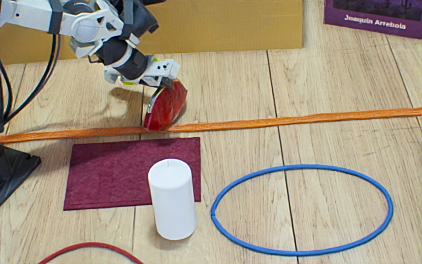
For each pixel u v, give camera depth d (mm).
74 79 1643
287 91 1563
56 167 1426
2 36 1653
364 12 1689
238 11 1621
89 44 1297
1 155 1361
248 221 1290
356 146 1420
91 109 1557
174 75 1359
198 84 1601
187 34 1662
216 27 1649
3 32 1647
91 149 1454
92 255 1253
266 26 1644
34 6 1199
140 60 1351
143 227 1294
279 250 1227
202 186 1363
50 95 1603
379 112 1488
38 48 1679
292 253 1221
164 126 1472
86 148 1457
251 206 1317
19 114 1559
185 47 1685
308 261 1215
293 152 1418
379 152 1403
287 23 1638
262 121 1489
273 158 1408
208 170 1394
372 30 1711
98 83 1626
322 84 1574
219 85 1594
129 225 1300
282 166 1379
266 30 1651
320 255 1223
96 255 1252
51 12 1216
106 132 1491
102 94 1594
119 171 1401
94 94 1596
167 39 1672
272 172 1380
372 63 1621
